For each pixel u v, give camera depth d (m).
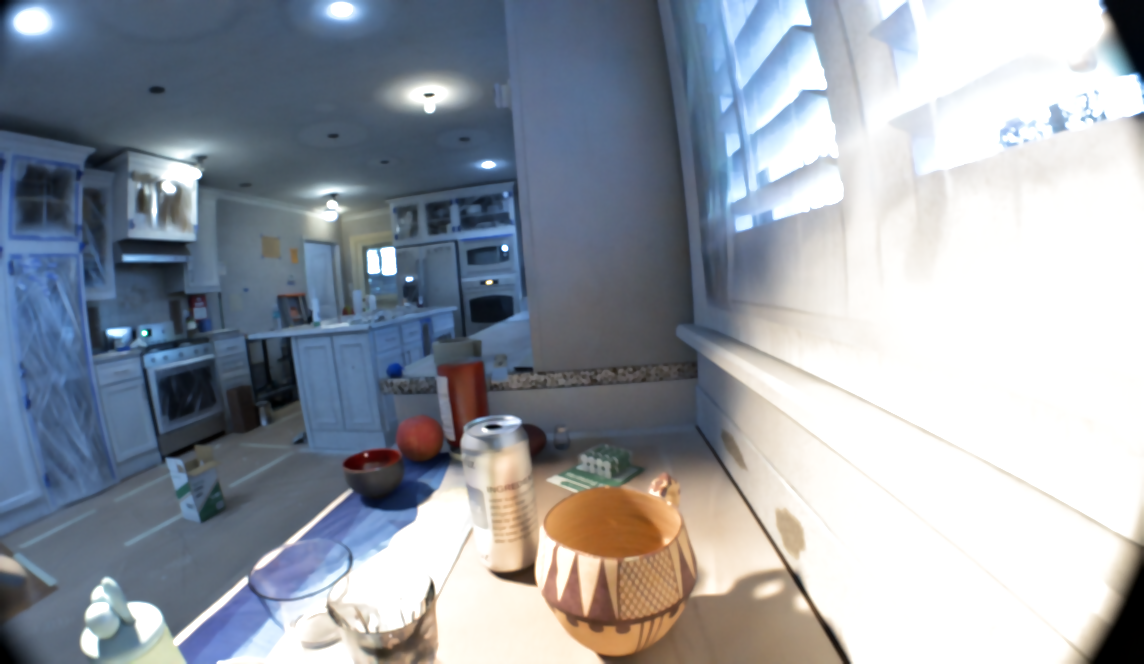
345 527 0.490
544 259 0.787
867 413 0.229
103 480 1.941
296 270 5.442
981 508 0.112
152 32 1.308
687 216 0.734
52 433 1.645
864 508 0.238
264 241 4.785
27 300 1.545
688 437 0.726
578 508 0.341
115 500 1.865
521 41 0.746
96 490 1.867
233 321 4.216
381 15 1.766
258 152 3.208
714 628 0.293
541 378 0.812
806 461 0.333
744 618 0.297
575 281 0.786
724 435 0.595
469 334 5.914
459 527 0.492
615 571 0.242
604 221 0.769
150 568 1.314
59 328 1.754
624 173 0.757
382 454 0.627
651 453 0.677
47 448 1.599
